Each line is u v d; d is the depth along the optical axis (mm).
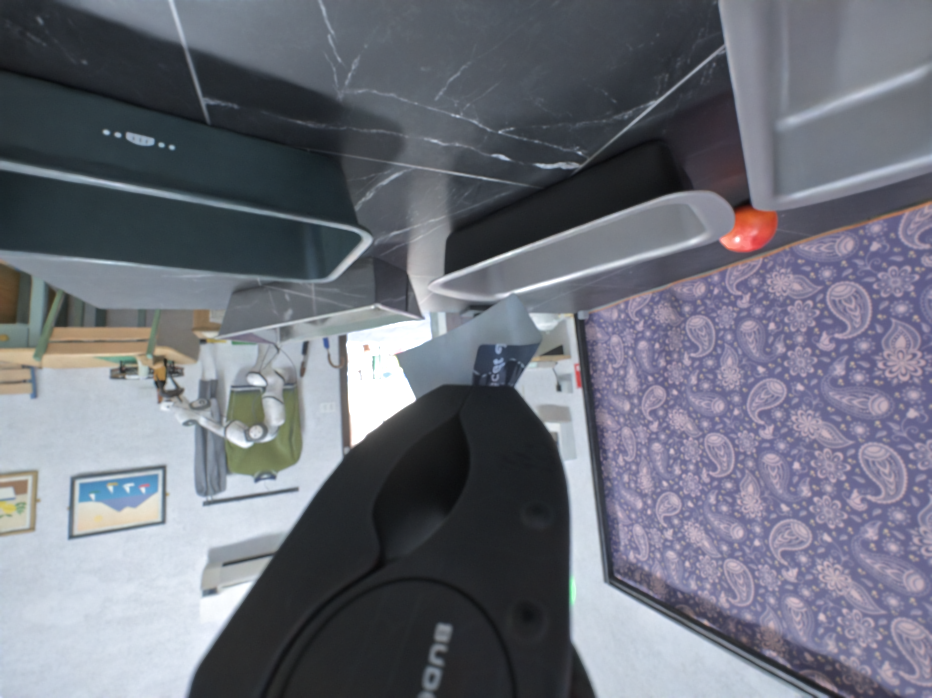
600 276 676
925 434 460
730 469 677
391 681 60
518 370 170
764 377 623
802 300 567
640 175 291
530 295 775
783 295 597
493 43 205
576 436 2137
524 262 484
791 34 211
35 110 191
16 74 193
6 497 2248
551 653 61
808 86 251
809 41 216
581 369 988
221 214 334
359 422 9293
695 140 304
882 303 494
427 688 58
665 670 1636
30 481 2303
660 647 1658
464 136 279
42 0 164
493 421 118
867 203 449
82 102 204
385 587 73
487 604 68
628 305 874
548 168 328
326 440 3039
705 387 710
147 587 2458
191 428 2688
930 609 454
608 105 258
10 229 262
